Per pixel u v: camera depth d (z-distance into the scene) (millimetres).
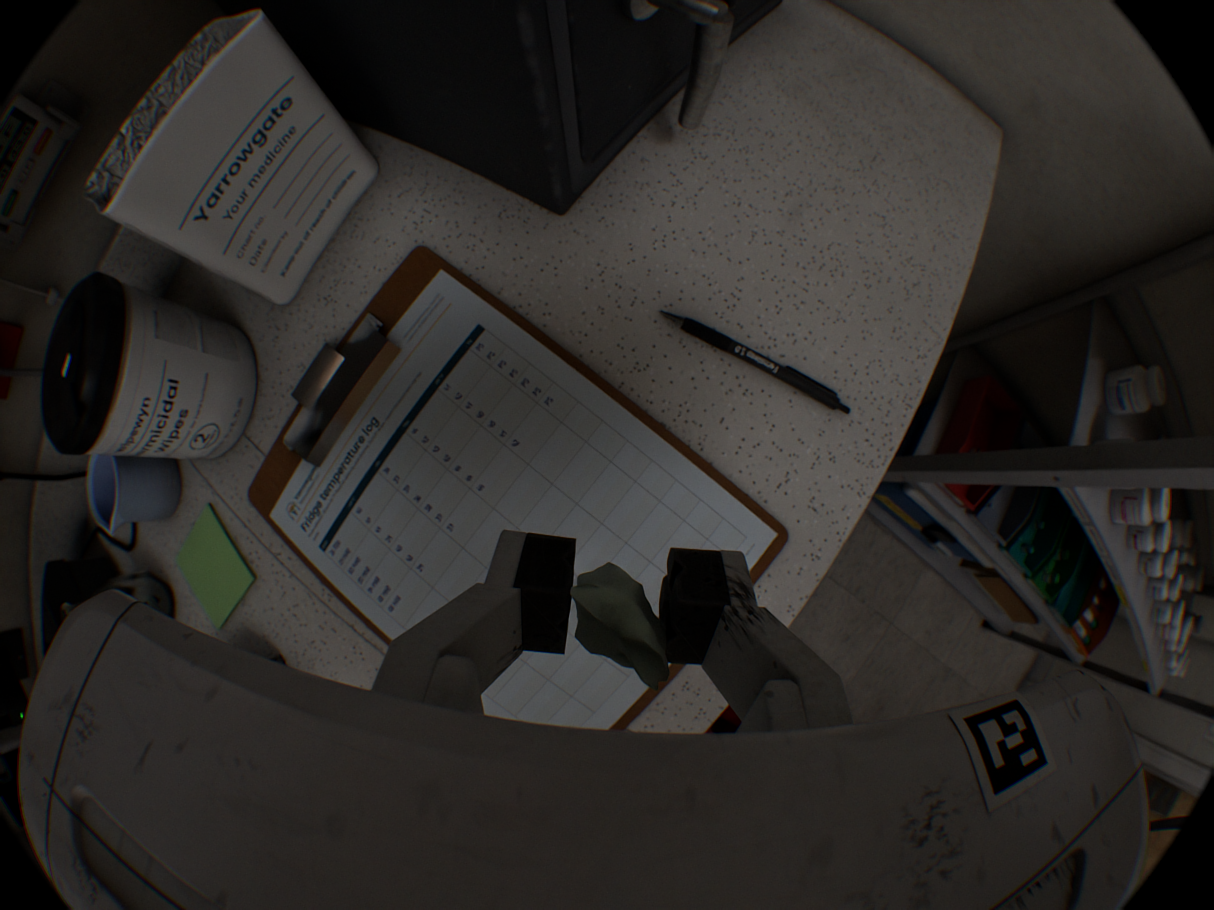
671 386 306
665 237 308
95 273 152
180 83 139
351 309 313
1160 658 319
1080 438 343
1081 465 311
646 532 301
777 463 303
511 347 305
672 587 94
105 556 317
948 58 275
